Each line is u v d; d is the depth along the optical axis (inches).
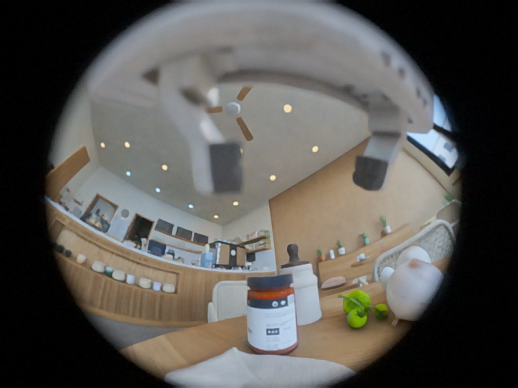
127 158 77.44
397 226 36.01
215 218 182.47
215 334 3.71
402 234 29.50
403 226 30.31
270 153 93.60
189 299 37.24
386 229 39.66
